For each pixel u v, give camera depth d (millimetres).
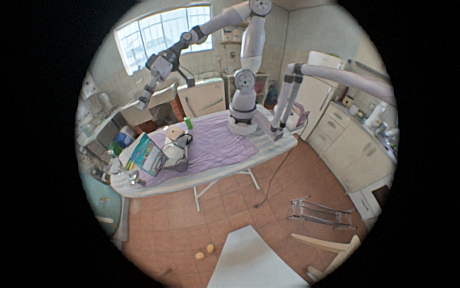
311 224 610
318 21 634
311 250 403
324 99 897
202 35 171
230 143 363
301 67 113
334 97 845
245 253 230
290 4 692
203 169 285
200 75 1493
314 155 1262
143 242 383
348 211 427
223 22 151
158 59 126
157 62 127
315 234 516
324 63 703
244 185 1026
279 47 1575
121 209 477
